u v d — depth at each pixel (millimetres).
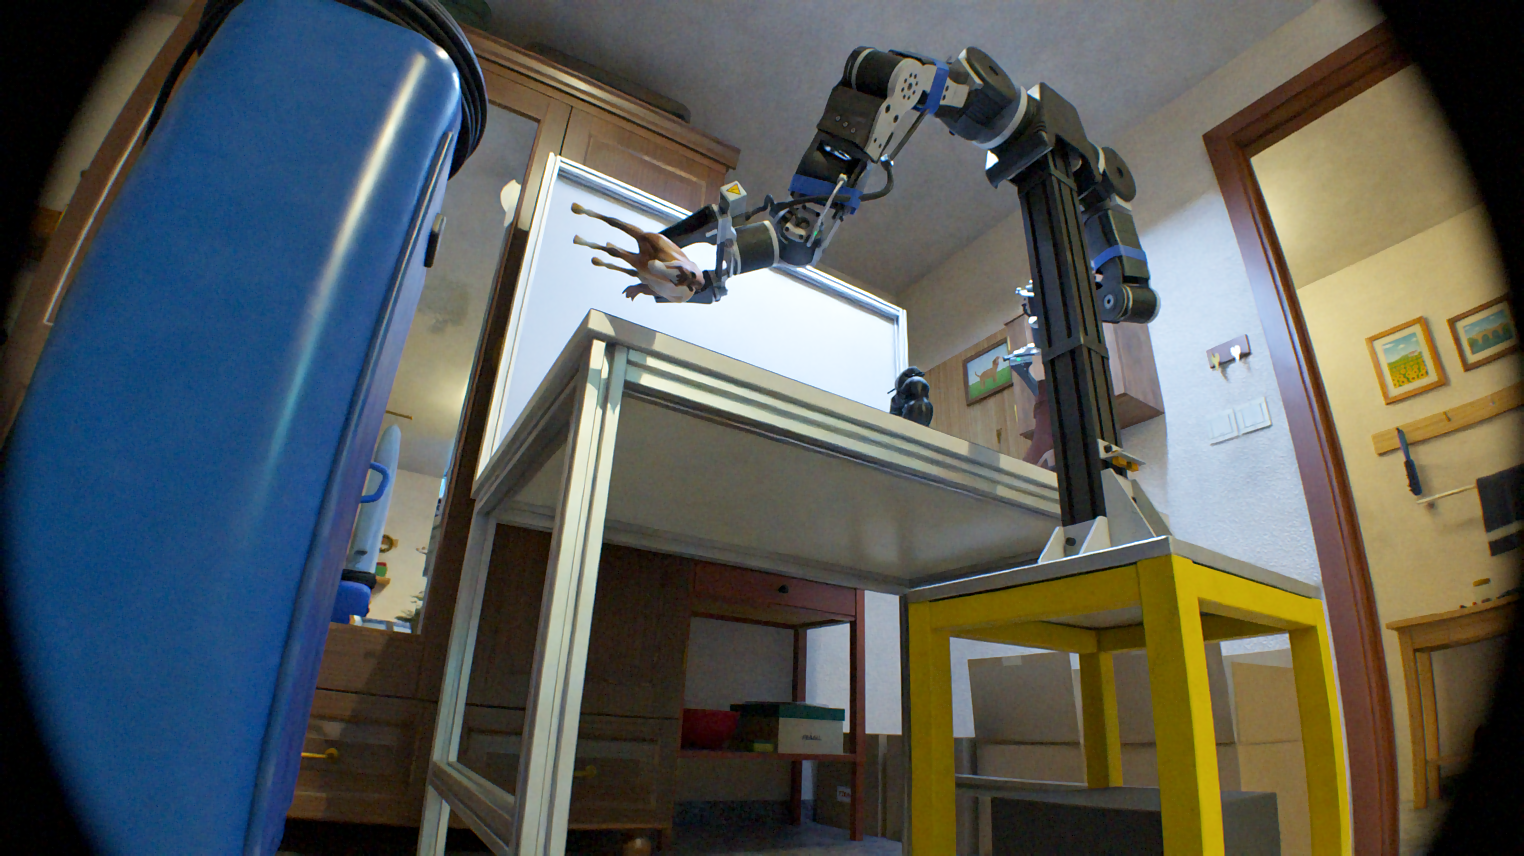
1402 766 2177
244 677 223
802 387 832
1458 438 2251
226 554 226
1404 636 2049
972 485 970
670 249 674
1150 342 2021
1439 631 1950
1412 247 2504
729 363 781
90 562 200
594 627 1463
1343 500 1486
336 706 1166
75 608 193
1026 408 2137
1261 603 605
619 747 1421
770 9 1932
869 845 1817
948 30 1959
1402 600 2339
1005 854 654
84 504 203
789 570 1568
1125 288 993
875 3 1894
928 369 2941
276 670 237
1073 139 959
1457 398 2274
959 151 2409
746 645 2307
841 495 1157
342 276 278
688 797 2050
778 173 2565
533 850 537
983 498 1016
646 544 1394
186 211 246
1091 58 1996
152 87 1247
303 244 269
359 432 286
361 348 284
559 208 1570
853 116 780
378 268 293
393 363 391
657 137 1969
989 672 1729
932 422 2790
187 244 243
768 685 2307
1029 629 838
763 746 1832
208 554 222
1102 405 816
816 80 2165
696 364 757
